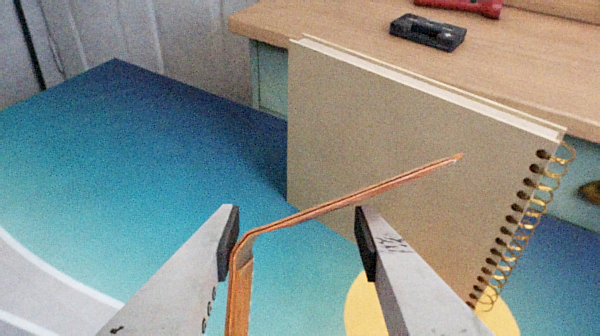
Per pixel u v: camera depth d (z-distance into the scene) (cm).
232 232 13.5
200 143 60.5
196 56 139.5
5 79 173.8
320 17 78.4
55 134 61.1
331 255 46.3
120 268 44.2
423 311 9.2
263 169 56.7
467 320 8.9
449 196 36.2
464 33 70.2
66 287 42.3
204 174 55.6
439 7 82.6
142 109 66.6
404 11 81.9
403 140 36.4
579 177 63.4
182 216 49.9
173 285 10.0
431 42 69.5
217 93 143.7
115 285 42.7
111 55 164.3
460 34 69.1
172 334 8.4
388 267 10.9
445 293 9.8
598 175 61.8
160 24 140.8
